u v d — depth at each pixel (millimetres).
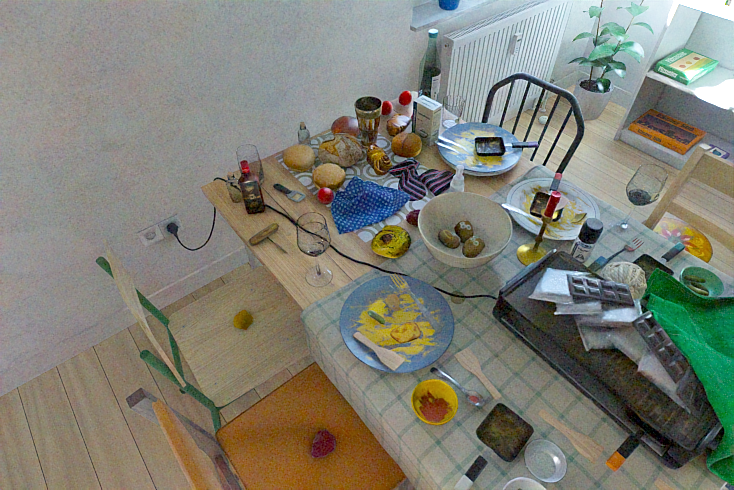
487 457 904
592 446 926
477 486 881
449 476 892
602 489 878
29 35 1227
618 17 2852
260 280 1601
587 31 2995
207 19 1485
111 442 1690
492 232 1268
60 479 1610
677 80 2435
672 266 1229
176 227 1836
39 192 1474
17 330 1708
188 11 1436
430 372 1041
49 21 1236
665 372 888
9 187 1411
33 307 1694
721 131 2683
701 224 1504
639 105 2728
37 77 1292
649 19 2723
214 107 1678
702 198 2487
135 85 1466
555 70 3030
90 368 1887
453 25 2197
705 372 889
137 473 1619
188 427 1074
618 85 3049
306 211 1393
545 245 1286
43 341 1805
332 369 1149
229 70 1632
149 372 1871
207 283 2162
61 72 1321
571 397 997
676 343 928
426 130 1561
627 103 3045
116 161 1570
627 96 3024
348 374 1047
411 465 994
